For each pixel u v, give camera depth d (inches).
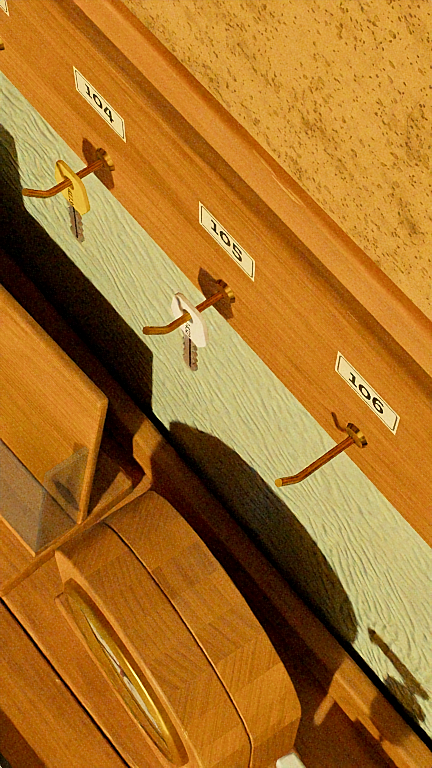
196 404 32.59
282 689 29.72
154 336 32.16
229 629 29.24
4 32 25.33
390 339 20.30
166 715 29.51
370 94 16.56
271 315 22.69
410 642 29.90
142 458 36.50
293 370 23.37
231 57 19.03
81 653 35.43
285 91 18.31
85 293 34.95
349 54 16.41
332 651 33.65
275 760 33.84
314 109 17.94
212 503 35.18
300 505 30.56
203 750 29.30
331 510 28.99
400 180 17.19
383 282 19.02
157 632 29.05
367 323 20.41
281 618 34.32
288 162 19.51
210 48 19.40
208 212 22.23
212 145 20.81
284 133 19.07
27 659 35.36
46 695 34.99
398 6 14.97
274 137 19.41
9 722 34.72
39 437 35.01
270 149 19.74
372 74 16.25
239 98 19.59
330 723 34.72
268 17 17.50
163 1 19.75
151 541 30.11
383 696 33.26
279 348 23.30
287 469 29.78
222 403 30.87
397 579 28.12
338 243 19.32
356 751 34.44
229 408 30.66
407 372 20.09
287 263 20.92
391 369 20.15
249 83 19.05
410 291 18.77
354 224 18.96
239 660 29.23
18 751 34.43
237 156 20.30
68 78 23.97
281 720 30.25
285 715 30.17
